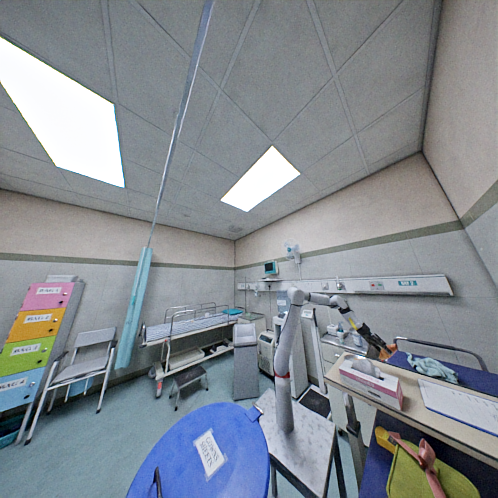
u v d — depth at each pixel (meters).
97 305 2.101
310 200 2.318
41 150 1.331
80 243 2.141
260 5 0.675
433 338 1.219
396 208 1.549
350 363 0.706
